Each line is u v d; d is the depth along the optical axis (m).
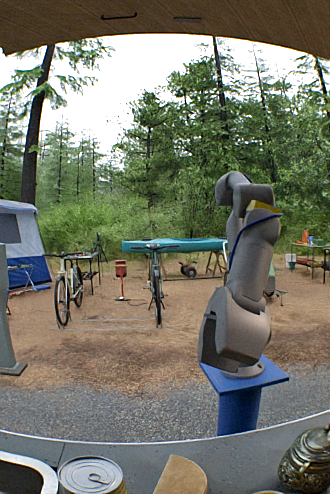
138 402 2.057
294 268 7.661
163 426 1.741
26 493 0.352
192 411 1.914
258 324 0.421
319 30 0.826
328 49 0.934
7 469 0.351
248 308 0.443
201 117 15.405
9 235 6.256
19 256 6.468
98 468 0.276
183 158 16.135
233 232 0.731
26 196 10.307
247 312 0.430
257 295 0.455
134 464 0.402
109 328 3.770
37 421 1.684
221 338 0.398
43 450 0.412
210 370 0.689
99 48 9.281
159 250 7.106
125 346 3.193
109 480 0.254
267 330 0.420
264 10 0.780
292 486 0.274
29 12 0.700
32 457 0.384
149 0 0.757
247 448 0.428
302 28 0.841
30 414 1.758
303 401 1.839
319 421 0.462
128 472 0.380
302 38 0.904
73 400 2.037
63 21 0.801
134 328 3.785
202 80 14.420
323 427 0.318
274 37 0.932
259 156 15.037
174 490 0.311
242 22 0.867
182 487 0.317
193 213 12.940
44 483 0.319
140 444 0.461
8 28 0.747
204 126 13.658
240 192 0.544
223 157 13.231
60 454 0.409
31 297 5.488
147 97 15.684
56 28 0.831
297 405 1.804
